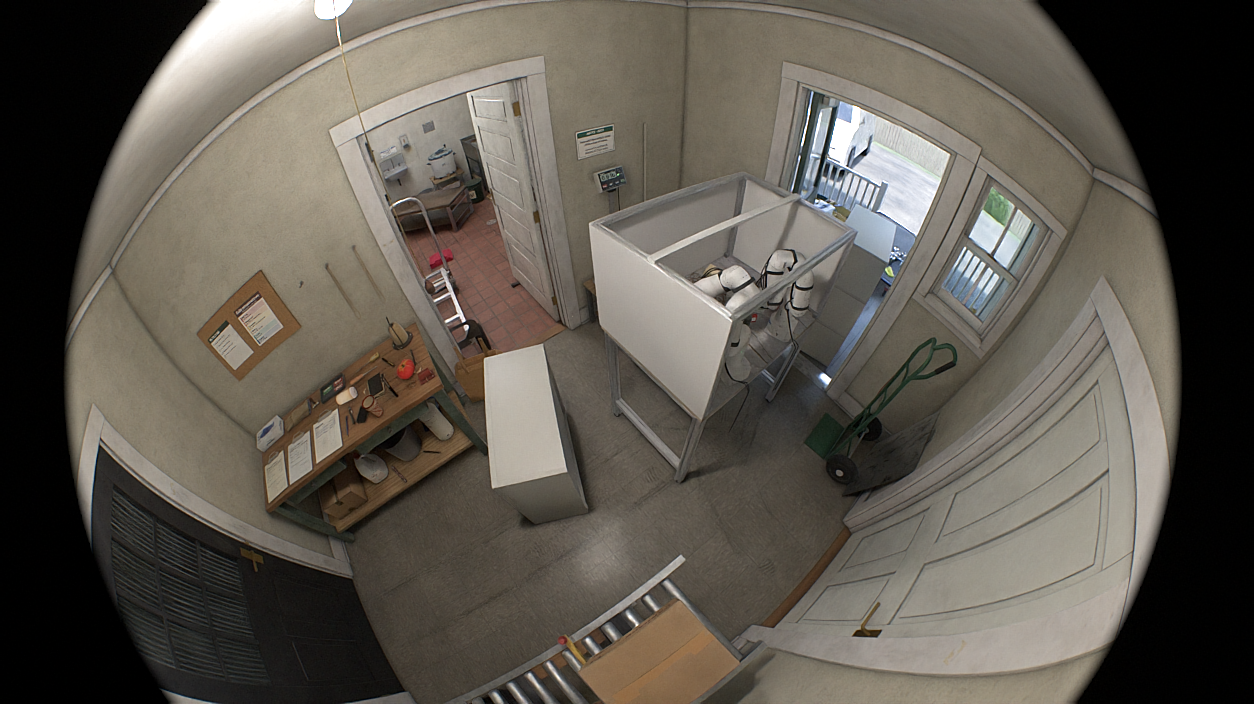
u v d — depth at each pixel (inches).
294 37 10.96
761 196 65.21
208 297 32.35
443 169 174.54
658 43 61.19
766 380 94.45
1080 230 14.65
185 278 25.39
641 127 79.35
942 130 33.39
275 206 36.38
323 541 65.01
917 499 50.73
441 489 85.40
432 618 64.35
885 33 27.91
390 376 66.25
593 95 64.97
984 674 7.00
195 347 33.23
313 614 42.98
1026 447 24.12
